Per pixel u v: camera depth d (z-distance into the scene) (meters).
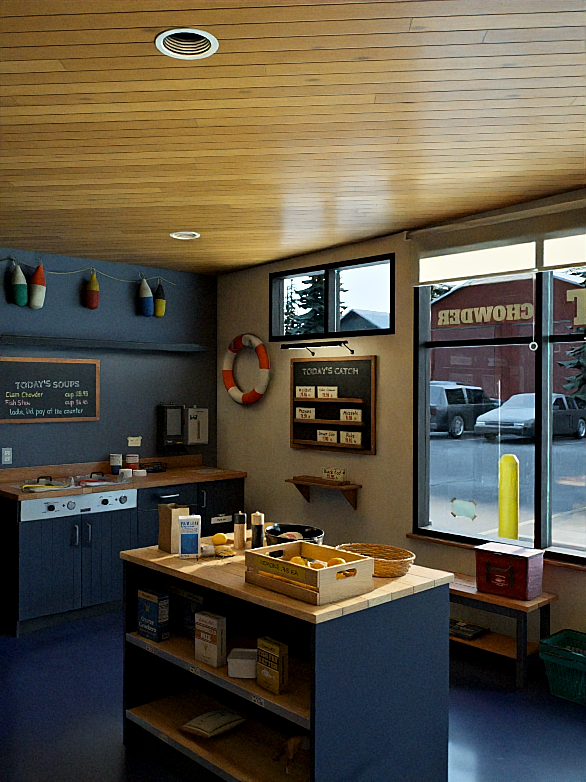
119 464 5.634
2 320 5.156
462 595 4.129
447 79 2.649
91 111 2.860
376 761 2.596
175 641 3.148
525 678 3.899
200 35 2.400
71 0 2.087
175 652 3.018
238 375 6.240
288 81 2.636
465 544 4.560
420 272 4.837
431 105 2.876
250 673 2.748
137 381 5.906
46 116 2.899
